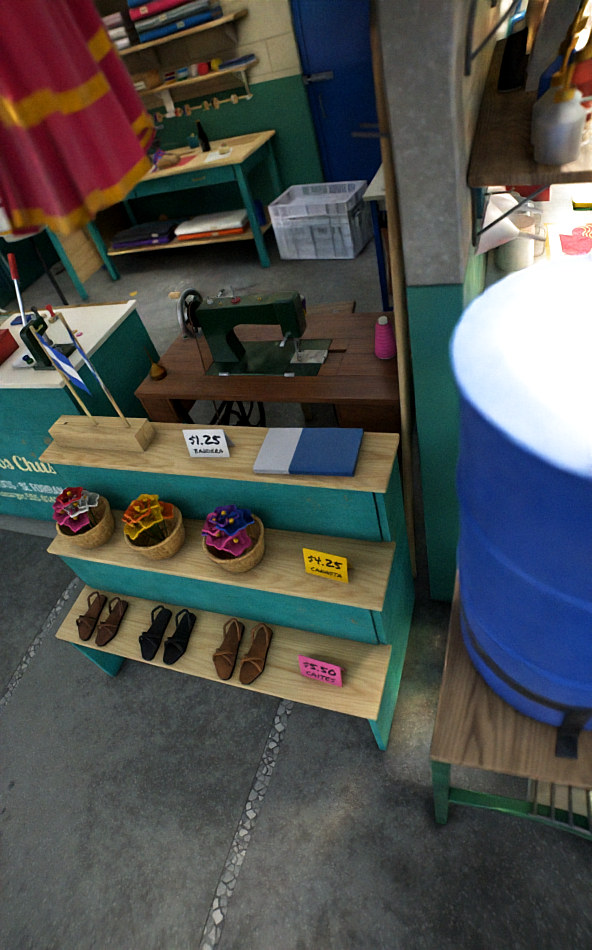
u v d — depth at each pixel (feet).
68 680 6.004
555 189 5.718
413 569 5.799
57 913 4.393
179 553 4.573
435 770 2.720
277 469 3.907
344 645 4.403
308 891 4.066
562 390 1.403
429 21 2.068
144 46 10.665
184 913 4.151
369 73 10.692
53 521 7.959
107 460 4.552
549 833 3.975
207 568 4.388
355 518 4.022
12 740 5.584
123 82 2.281
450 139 2.384
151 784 4.976
